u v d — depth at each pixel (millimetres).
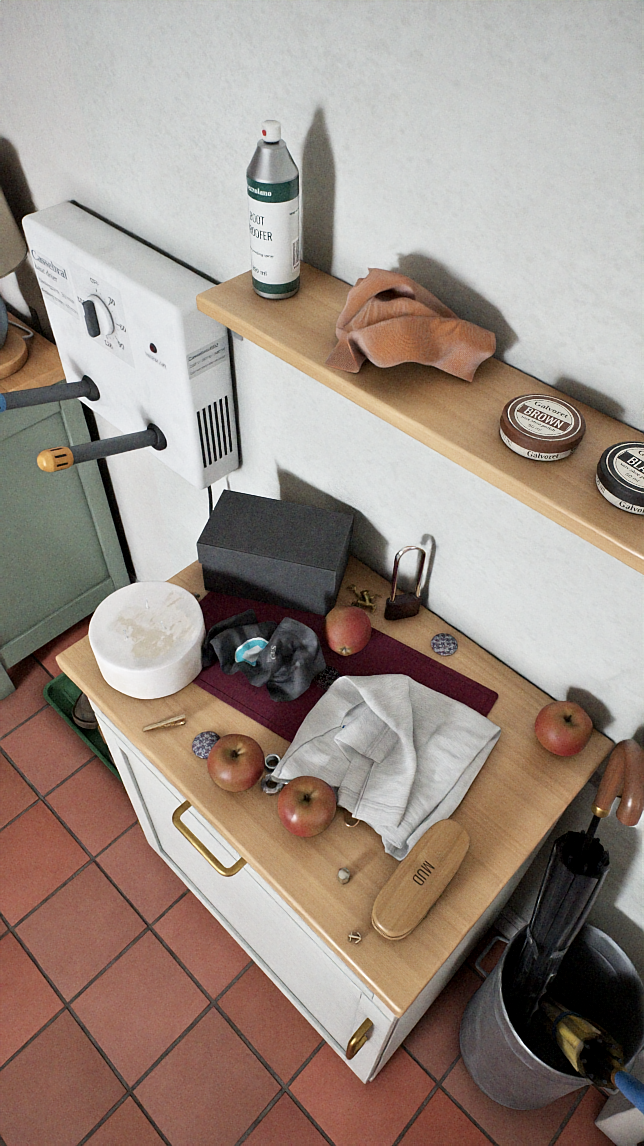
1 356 1441
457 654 1078
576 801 1140
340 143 778
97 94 1014
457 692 1035
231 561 1069
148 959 1526
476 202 706
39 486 1632
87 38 966
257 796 934
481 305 766
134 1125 1351
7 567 1691
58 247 1124
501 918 1539
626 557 623
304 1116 1365
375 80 710
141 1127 1349
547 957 1134
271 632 1056
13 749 1816
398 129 721
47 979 1500
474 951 1550
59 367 1469
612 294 662
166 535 1718
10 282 1554
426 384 754
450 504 968
